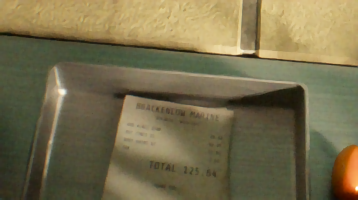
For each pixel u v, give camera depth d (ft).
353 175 1.282
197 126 1.322
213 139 1.313
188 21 1.494
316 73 1.491
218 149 1.303
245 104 1.384
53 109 1.255
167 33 1.462
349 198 1.278
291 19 1.564
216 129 1.327
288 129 1.382
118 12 1.464
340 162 1.303
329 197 1.324
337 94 1.472
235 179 1.290
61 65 1.236
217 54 1.482
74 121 1.278
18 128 1.249
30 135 1.248
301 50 1.519
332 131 1.414
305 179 1.215
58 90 1.288
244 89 1.337
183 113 1.331
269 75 1.460
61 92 1.300
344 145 1.401
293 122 1.390
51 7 1.429
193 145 1.296
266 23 1.541
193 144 1.297
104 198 1.189
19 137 1.239
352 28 1.590
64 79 1.278
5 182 1.181
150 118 1.307
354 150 1.319
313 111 1.432
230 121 1.343
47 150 1.219
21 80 1.310
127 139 1.269
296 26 1.555
